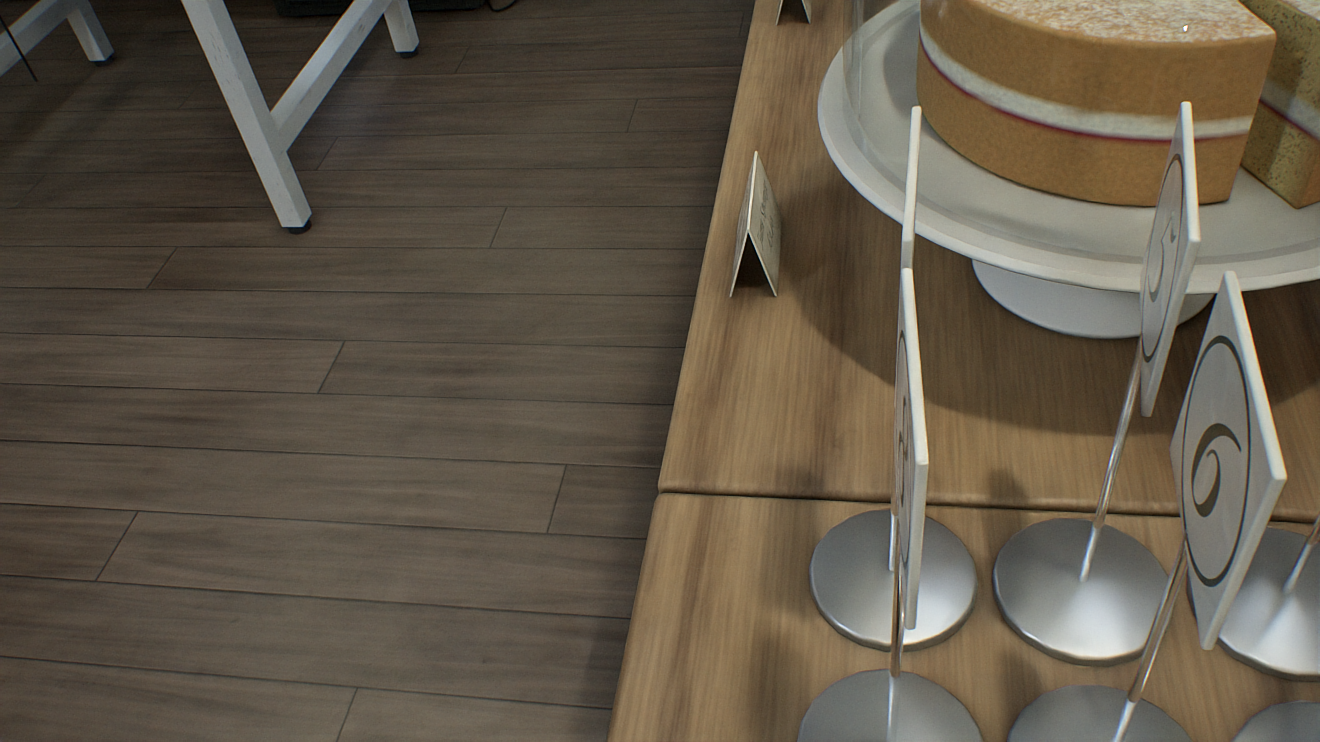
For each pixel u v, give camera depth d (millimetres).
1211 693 427
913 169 330
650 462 1768
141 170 2609
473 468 1803
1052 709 423
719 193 702
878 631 457
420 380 1970
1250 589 448
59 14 2841
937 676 445
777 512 514
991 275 605
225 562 1722
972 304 600
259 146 2189
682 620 478
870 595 467
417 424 1892
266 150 2193
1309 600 441
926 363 572
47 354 2149
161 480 1867
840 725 428
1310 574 450
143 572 1727
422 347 2034
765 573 490
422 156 2508
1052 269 449
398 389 1960
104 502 1845
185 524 1789
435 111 2647
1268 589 446
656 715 447
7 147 2766
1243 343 265
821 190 690
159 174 2586
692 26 2803
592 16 2907
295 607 1645
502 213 2311
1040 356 566
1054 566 466
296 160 2560
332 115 2691
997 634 456
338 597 1649
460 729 1470
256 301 2193
